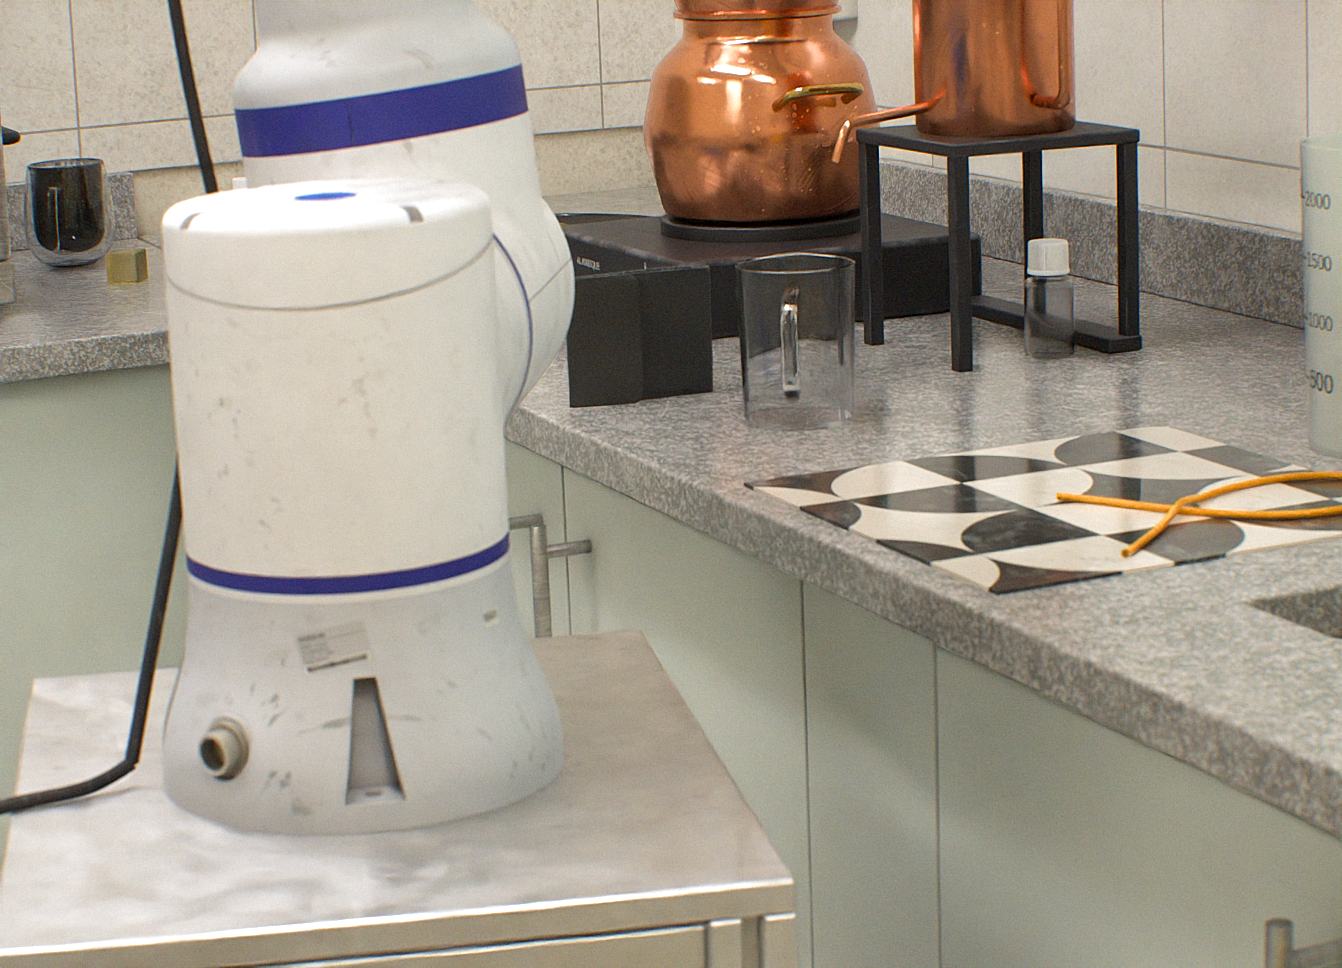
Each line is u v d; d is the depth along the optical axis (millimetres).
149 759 1446
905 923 1625
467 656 1350
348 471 1308
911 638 1575
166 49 3009
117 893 1256
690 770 1397
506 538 1386
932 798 1575
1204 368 2045
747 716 1792
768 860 1268
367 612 1324
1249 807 1288
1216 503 1627
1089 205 2447
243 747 1331
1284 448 1774
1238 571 1487
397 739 1326
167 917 1226
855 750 1657
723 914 1242
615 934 1238
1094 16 2438
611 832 1313
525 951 1232
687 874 1255
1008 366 2082
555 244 1586
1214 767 1255
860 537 1594
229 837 1325
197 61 3025
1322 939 1246
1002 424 1880
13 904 1246
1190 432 1832
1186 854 1342
